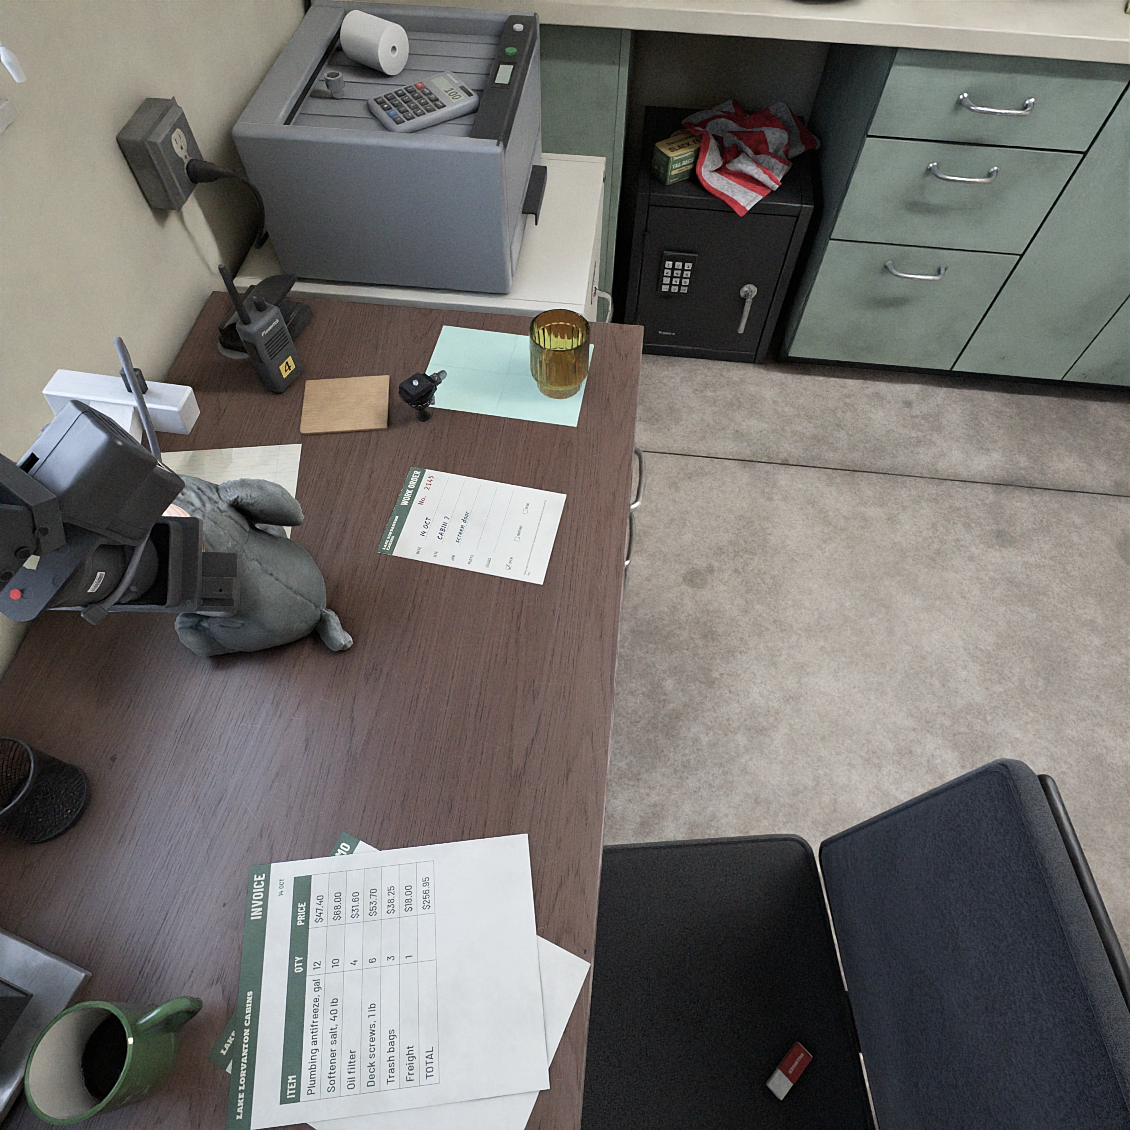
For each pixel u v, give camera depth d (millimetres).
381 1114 620
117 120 929
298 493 958
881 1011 803
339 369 1075
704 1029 891
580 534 928
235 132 1009
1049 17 1317
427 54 1177
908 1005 755
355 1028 651
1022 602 1723
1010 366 1950
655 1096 851
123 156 947
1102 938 574
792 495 1879
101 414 432
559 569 901
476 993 666
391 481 969
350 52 1129
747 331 2026
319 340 1106
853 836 886
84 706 805
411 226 1104
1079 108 1398
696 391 2065
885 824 811
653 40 1890
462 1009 659
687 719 1569
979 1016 647
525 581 892
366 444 1002
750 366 2118
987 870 636
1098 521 1846
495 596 881
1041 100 1394
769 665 1635
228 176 1005
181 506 689
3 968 661
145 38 964
